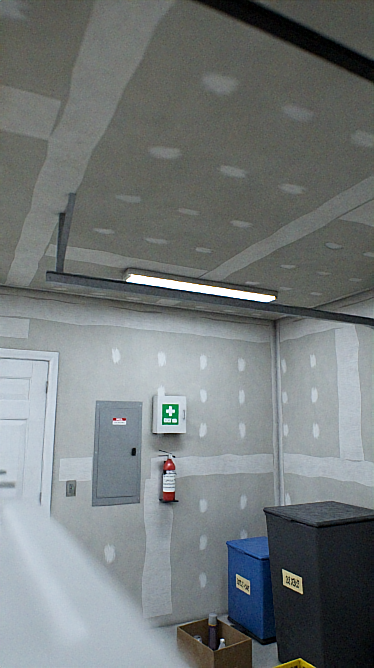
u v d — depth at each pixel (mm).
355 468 3416
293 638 2866
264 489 4123
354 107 1437
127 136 1603
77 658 257
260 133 1580
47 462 3329
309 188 1952
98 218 2264
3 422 3261
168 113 1480
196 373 4018
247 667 2866
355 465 3419
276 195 2017
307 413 3957
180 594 3610
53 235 2475
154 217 2249
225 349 4194
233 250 2677
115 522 3484
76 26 1143
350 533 2842
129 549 3495
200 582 3702
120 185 1943
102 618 311
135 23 1134
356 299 3567
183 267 2978
